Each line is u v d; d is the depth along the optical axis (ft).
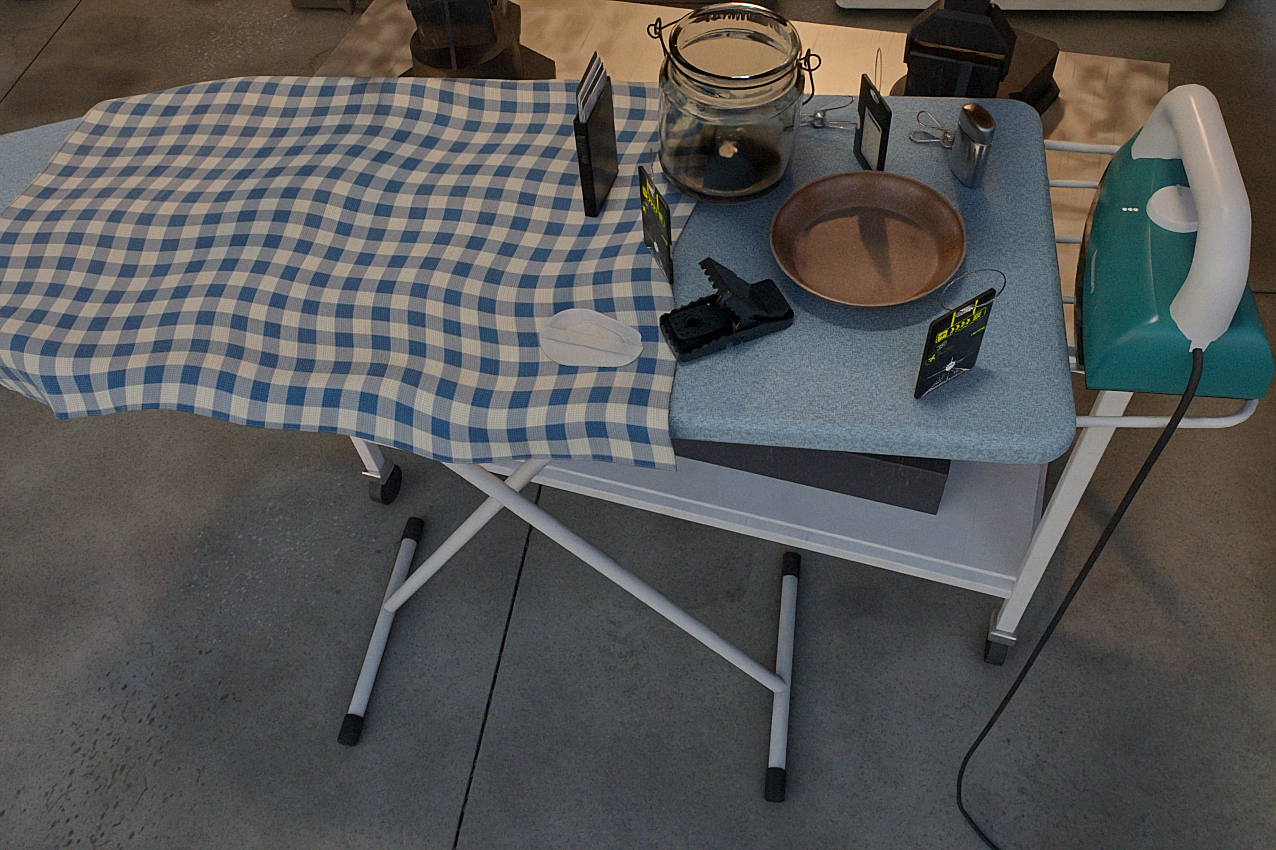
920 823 4.584
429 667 5.230
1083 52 7.628
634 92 3.136
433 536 5.681
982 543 4.555
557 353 2.551
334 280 2.783
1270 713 4.728
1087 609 5.098
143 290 2.828
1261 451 5.531
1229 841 4.430
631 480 4.912
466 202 2.920
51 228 3.016
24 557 5.841
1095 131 3.784
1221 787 4.560
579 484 4.997
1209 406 5.727
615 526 5.616
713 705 4.983
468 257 2.789
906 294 2.558
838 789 4.701
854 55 4.175
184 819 4.887
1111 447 5.629
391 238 2.861
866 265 2.628
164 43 8.793
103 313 2.789
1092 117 3.830
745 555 5.442
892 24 8.037
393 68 4.405
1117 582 5.167
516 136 3.073
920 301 2.560
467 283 2.731
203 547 5.773
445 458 2.548
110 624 5.539
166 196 3.054
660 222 2.534
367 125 3.168
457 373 2.544
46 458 6.248
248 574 5.645
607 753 4.892
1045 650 4.996
